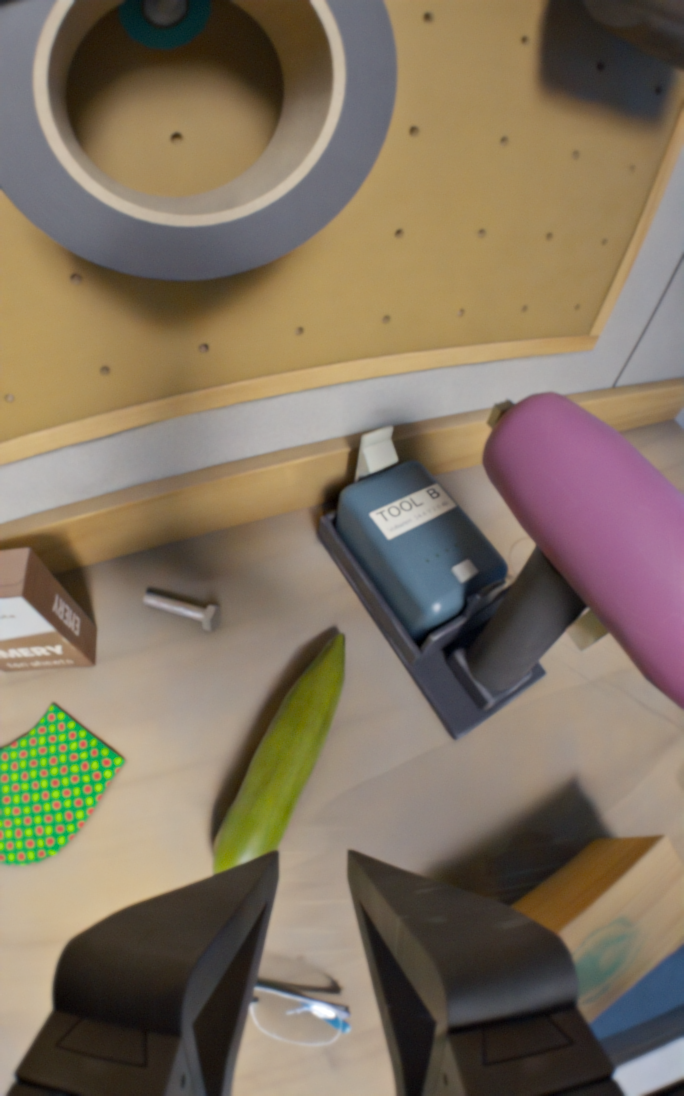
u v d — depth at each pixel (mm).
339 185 118
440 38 127
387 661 313
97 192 99
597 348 359
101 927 55
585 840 240
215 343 227
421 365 283
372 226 198
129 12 96
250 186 127
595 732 281
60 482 294
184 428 297
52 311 181
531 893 220
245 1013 68
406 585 279
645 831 239
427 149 171
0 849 224
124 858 234
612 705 291
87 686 295
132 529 332
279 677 305
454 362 289
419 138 165
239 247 124
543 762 271
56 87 87
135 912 63
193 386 245
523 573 209
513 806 256
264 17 98
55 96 87
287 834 248
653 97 154
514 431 170
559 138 174
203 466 331
